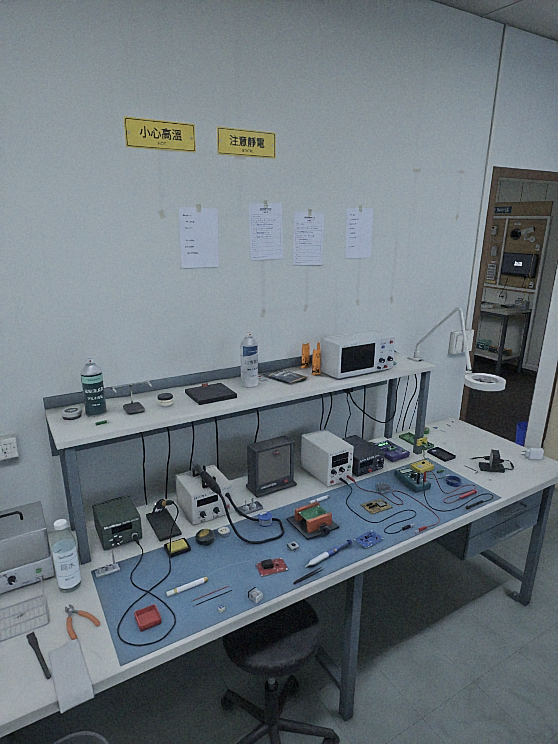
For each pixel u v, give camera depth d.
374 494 1.930
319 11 1.744
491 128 2.333
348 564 1.537
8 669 1.175
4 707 1.084
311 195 1.933
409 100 2.052
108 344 1.681
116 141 1.521
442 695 1.941
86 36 1.406
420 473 2.082
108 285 1.627
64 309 1.577
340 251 2.082
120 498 1.716
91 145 1.489
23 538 1.392
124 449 1.818
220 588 1.434
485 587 2.514
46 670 1.166
